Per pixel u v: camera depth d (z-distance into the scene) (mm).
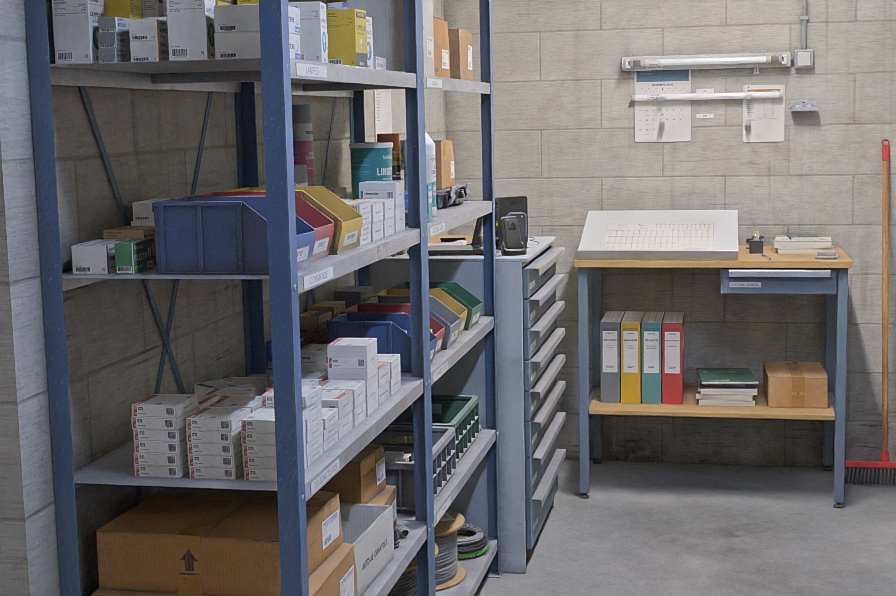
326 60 2550
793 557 4377
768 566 4296
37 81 2232
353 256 2567
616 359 5136
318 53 2499
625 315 5279
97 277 2264
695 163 5410
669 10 5350
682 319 5147
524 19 5472
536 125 5520
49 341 2291
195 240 2267
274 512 2504
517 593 4099
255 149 3214
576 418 5651
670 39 5365
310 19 2492
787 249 5050
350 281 4175
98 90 2486
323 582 2434
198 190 2962
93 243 2349
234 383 2873
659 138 5421
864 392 5396
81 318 2426
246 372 3260
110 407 2543
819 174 5318
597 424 5583
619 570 4287
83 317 2434
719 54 5291
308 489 2297
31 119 2246
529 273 4192
